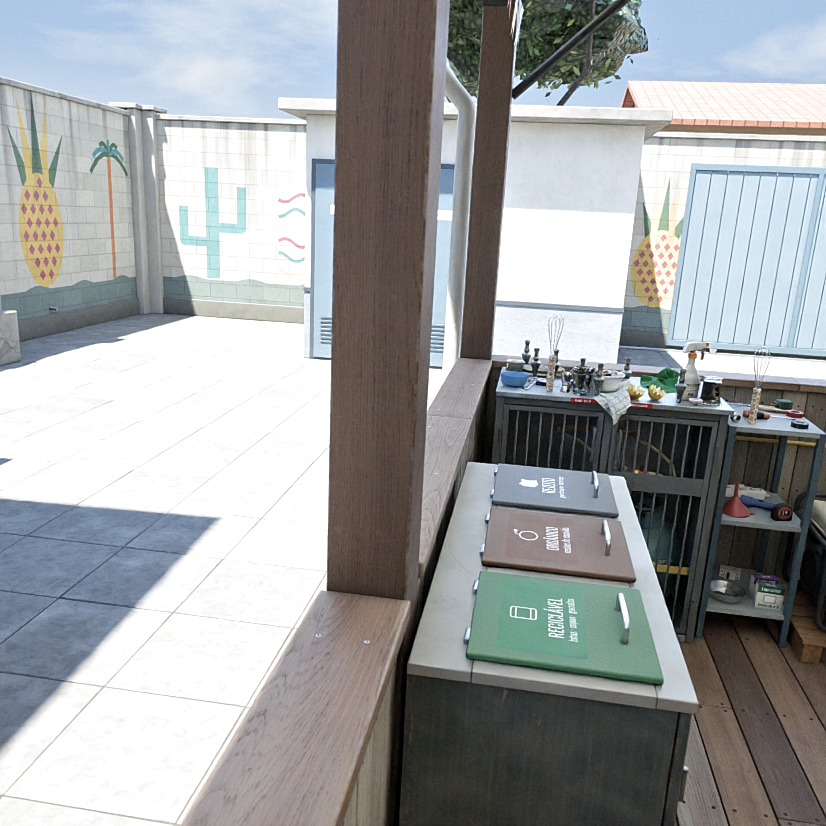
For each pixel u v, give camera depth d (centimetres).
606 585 148.5
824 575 289.4
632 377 328.0
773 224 956.4
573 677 120.4
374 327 115.1
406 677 135.4
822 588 290.6
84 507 408.5
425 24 103.3
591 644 127.5
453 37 1257.5
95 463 476.5
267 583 336.1
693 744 246.0
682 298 995.7
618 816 123.7
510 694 121.2
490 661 123.5
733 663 292.9
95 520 392.8
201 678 266.9
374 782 115.9
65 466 468.5
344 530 124.5
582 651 125.2
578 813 124.7
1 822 202.7
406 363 115.7
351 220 111.6
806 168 933.4
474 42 1255.0
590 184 752.2
